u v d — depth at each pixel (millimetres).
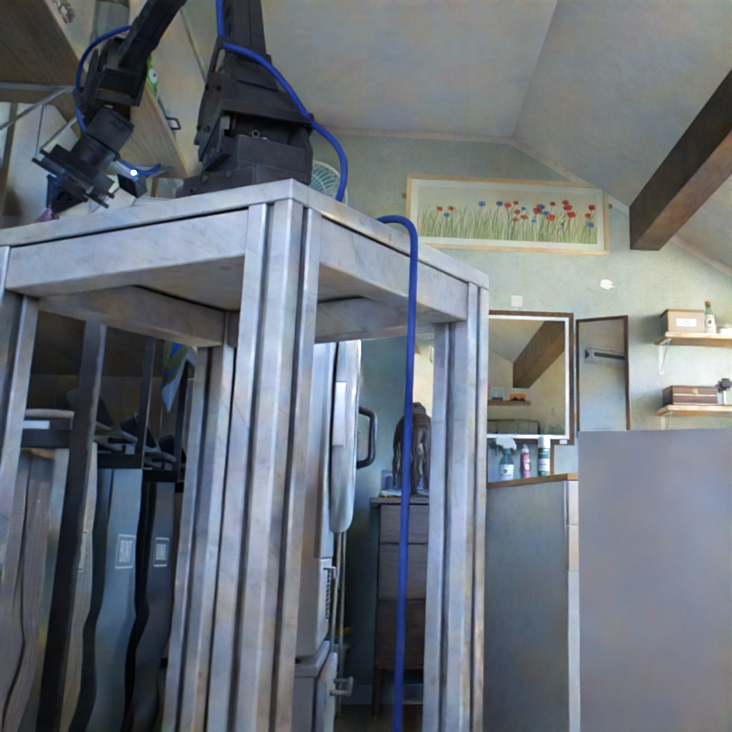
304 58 4145
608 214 4868
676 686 1727
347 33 3946
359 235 871
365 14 3807
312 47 4055
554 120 4538
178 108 3727
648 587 1777
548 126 4620
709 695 1714
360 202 4720
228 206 815
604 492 1833
